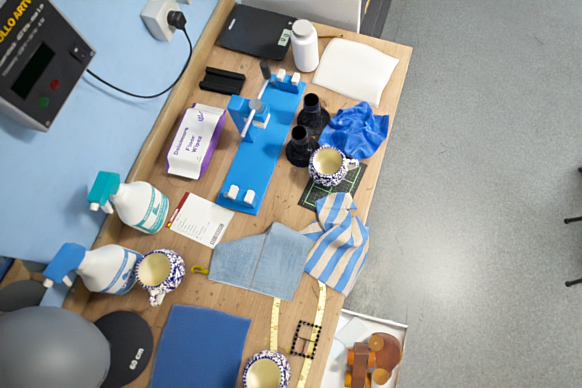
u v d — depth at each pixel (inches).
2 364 23.41
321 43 49.72
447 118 87.27
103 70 33.05
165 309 37.69
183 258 39.48
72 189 33.11
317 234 40.79
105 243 37.98
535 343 71.56
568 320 73.31
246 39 48.48
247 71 47.67
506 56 94.22
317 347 37.26
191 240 40.16
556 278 76.00
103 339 28.36
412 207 79.56
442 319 72.23
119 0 32.68
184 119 42.77
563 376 69.80
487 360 70.12
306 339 37.21
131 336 36.25
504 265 76.38
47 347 24.51
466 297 73.86
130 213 35.05
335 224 40.37
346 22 52.31
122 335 36.20
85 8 29.52
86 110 32.37
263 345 37.06
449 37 95.28
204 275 39.02
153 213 37.92
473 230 78.54
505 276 75.63
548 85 91.92
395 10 97.35
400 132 85.40
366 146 43.29
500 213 80.11
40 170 29.39
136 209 35.19
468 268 75.81
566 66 94.19
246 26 49.19
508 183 82.55
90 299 37.60
